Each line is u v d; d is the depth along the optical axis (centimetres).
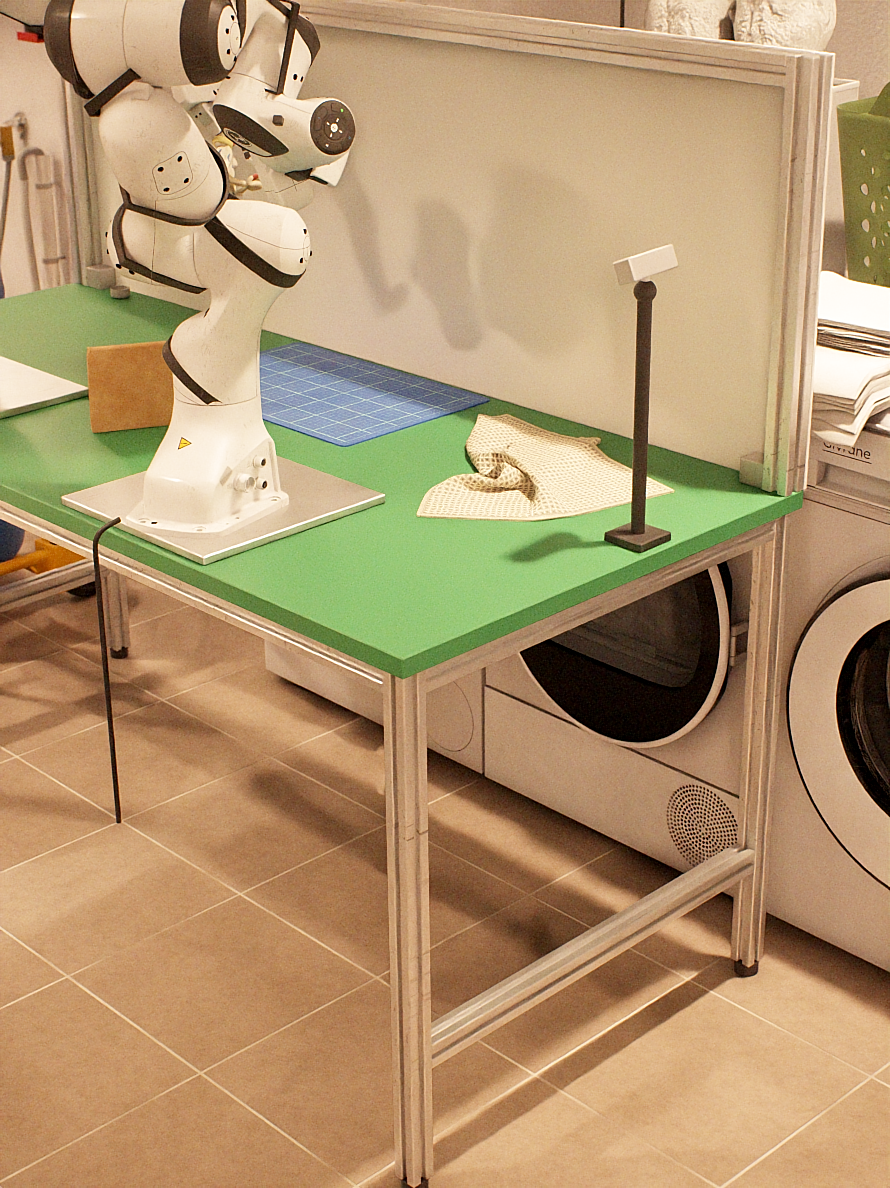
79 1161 254.9
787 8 296.5
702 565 252.9
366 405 296.7
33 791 344.6
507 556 242.4
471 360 301.6
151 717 370.2
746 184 255.2
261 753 356.7
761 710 273.4
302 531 250.7
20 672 388.6
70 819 335.5
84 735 363.8
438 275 301.4
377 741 360.5
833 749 278.5
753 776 278.1
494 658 228.6
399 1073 241.5
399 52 293.6
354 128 257.1
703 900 275.7
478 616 226.0
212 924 305.5
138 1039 278.7
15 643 401.1
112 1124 261.6
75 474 270.9
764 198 253.8
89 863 322.4
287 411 294.5
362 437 283.2
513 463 266.3
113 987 290.3
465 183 291.6
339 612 227.4
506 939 300.9
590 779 324.8
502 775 341.2
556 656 315.7
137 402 286.9
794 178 245.8
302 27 254.2
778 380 255.9
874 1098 265.1
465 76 285.4
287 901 311.3
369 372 312.1
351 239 313.4
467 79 285.3
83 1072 271.9
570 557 241.9
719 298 263.7
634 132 266.0
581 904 309.7
